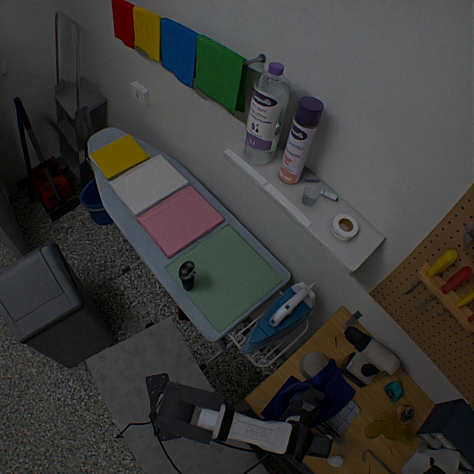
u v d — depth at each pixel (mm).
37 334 1216
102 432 1557
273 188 819
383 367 780
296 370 962
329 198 820
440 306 698
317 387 896
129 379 915
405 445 837
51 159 2256
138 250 1177
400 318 846
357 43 538
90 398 1649
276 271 1177
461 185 529
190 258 1175
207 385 929
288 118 821
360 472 795
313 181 837
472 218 521
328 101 688
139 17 925
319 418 855
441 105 477
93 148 1422
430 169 573
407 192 652
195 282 1130
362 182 746
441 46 411
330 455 826
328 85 661
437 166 555
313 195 820
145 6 981
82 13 1425
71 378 1692
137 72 1328
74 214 2266
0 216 1554
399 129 584
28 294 1158
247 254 1202
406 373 967
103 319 1848
